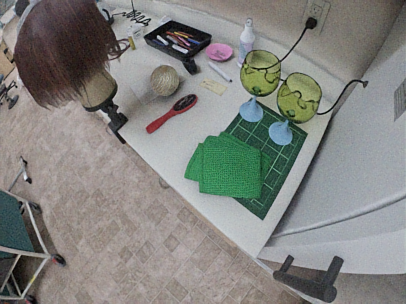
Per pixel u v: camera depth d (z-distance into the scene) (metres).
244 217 0.433
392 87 0.202
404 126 0.138
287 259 0.355
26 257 1.046
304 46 0.535
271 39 0.605
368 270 0.160
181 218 1.259
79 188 1.350
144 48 0.735
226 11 0.635
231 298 1.025
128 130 0.545
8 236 0.662
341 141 0.369
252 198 0.430
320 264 0.267
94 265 1.095
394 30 0.245
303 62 0.564
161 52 0.713
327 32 0.442
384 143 0.174
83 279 1.041
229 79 0.613
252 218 0.431
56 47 0.216
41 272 1.014
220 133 0.524
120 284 1.051
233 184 0.426
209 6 0.664
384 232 0.108
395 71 0.204
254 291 1.039
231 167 0.439
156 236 1.205
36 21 0.175
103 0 0.783
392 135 0.160
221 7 0.634
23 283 0.929
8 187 1.329
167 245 1.179
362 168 0.207
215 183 0.435
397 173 0.124
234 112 0.565
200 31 0.714
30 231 1.157
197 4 0.691
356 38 0.385
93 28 0.259
